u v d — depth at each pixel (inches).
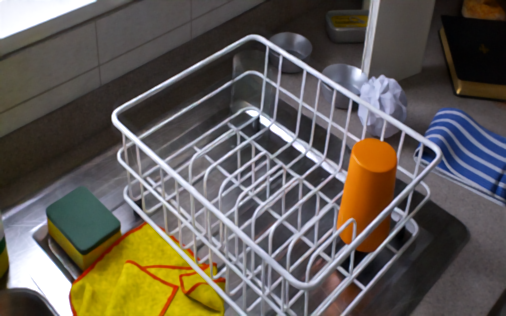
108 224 32.09
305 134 40.50
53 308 29.69
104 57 38.00
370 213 31.18
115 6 37.68
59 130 37.11
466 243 34.43
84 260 31.10
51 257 31.91
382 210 31.22
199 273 30.63
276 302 30.81
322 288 31.77
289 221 35.08
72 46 35.95
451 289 32.02
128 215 34.70
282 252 33.20
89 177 36.35
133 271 31.02
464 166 38.64
